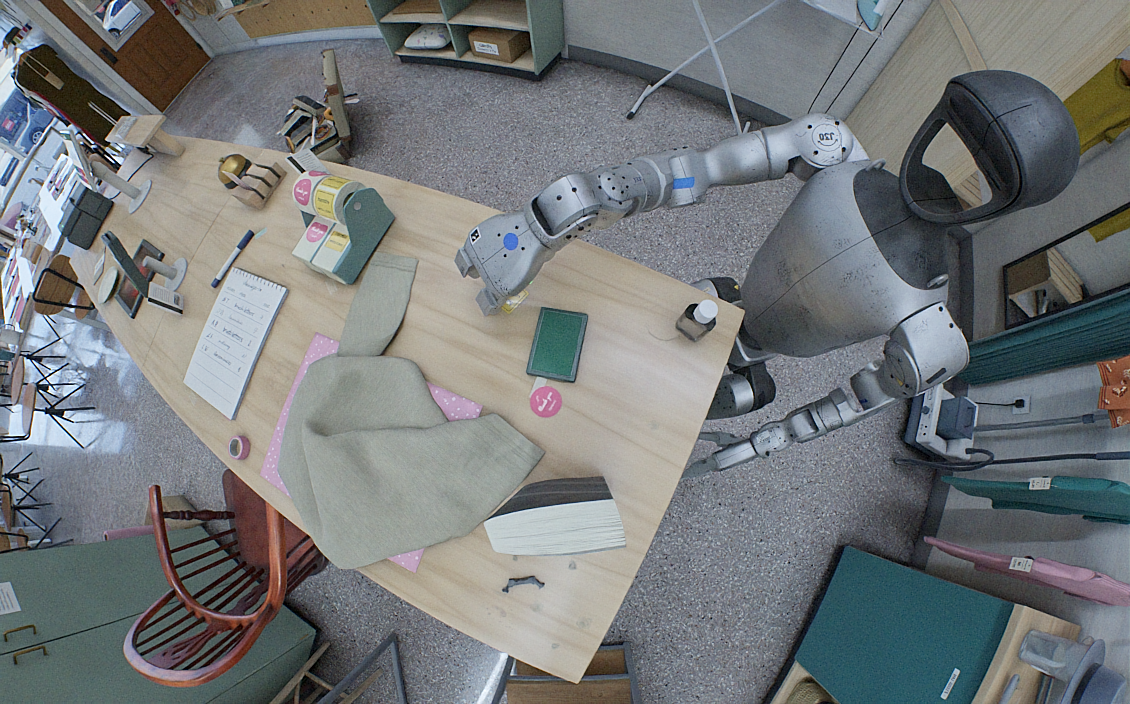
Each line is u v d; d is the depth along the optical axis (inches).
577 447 17.65
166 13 49.13
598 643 15.89
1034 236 38.63
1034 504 27.61
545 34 56.79
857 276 12.07
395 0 55.43
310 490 16.18
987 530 36.38
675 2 47.13
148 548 33.01
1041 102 3.59
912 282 10.60
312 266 18.58
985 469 41.18
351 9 61.34
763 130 13.35
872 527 50.41
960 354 10.26
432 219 20.02
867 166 11.48
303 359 18.51
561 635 15.97
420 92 67.31
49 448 51.34
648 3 49.20
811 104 55.22
